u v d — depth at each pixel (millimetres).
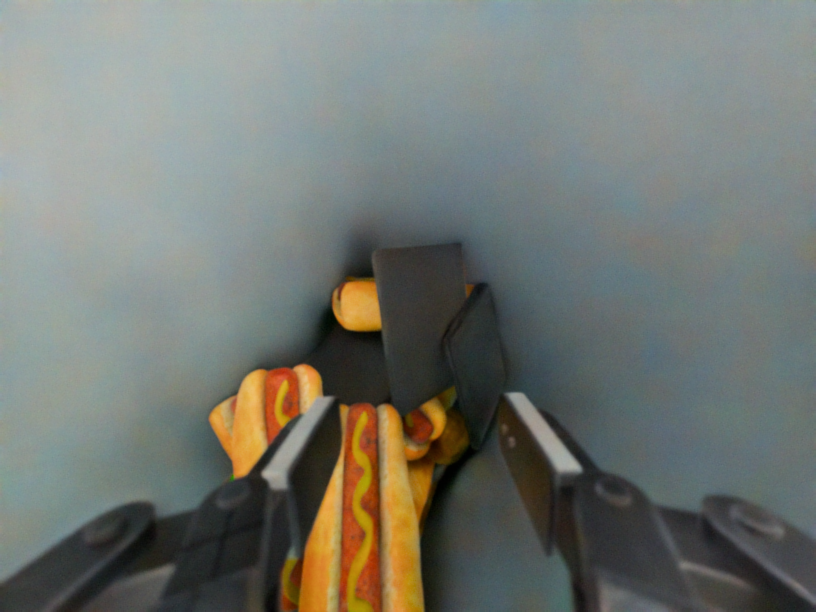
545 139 144
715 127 102
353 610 133
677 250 139
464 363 229
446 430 268
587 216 160
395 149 187
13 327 97
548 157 150
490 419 283
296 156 144
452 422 274
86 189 90
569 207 163
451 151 186
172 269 129
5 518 130
